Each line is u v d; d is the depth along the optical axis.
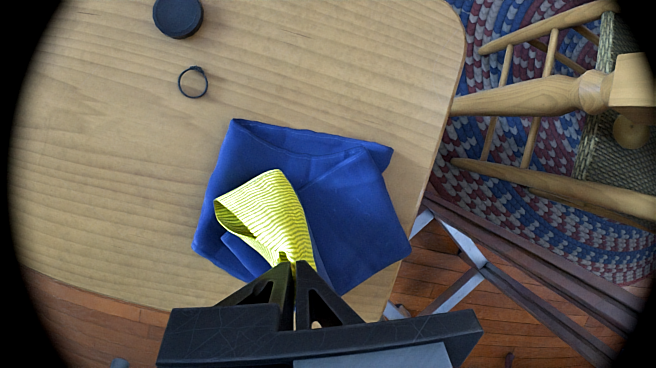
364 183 0.199
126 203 0.191
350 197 0.202
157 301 0.207
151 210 0.195
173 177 0.193
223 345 0.070
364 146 0.197
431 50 0.204
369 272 0.225
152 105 0.183
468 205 0.930
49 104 0.171
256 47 0.186
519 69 0.873
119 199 0.190
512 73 0.872
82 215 0.188
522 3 0.836
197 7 0.169
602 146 0.447
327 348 0.071
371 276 0.229
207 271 0.209
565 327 0.538
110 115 0.180
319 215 0.204
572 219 1.012
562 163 0.960
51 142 0.175
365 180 0.198
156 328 0.857
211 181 0.186
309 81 0.195
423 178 0.220
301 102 0.197
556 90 0.387
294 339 0.072
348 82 0.199
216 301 0.214
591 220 1.030
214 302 0.214
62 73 0.169
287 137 0.198
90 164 0.183
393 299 0.959
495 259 0.993
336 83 0.198
